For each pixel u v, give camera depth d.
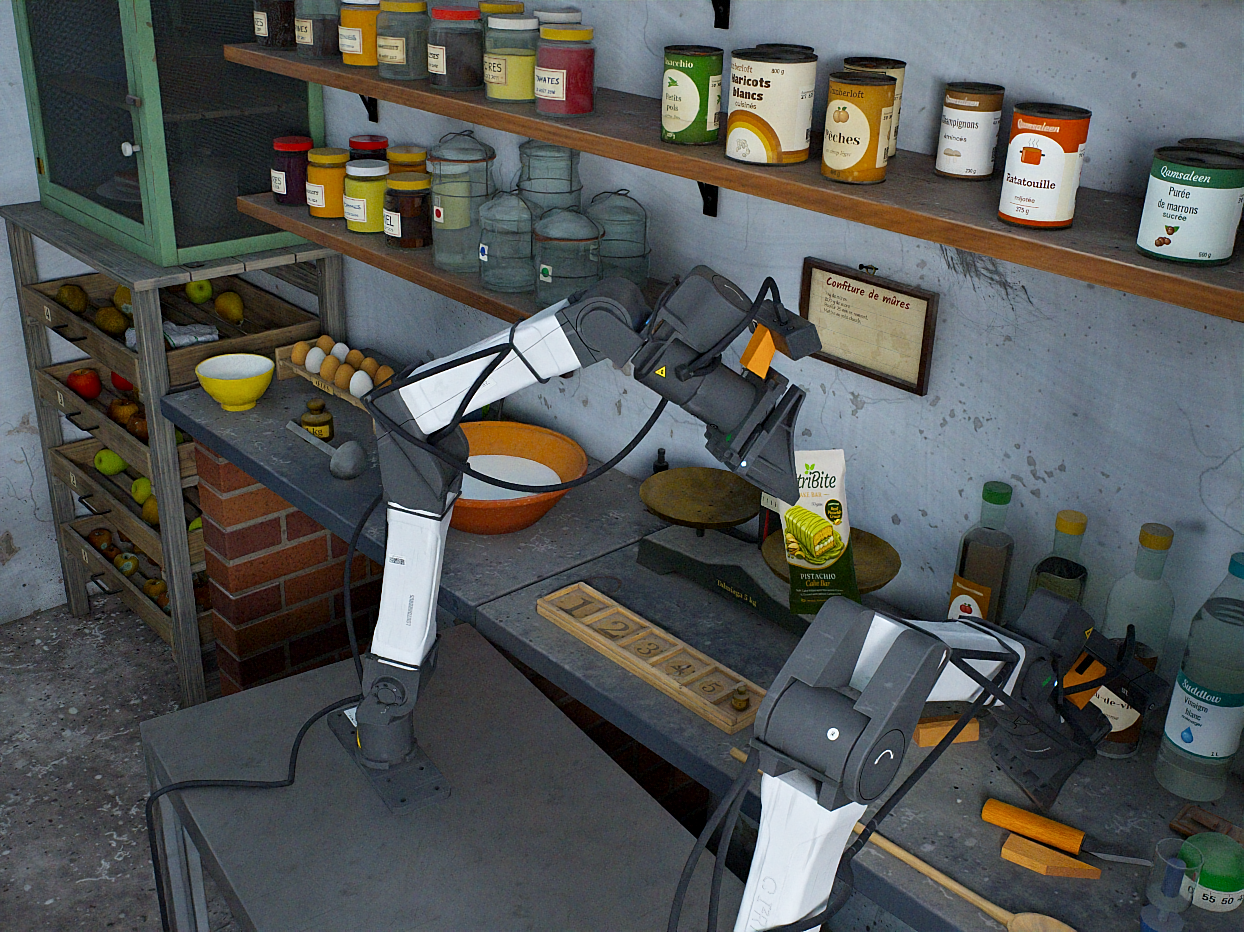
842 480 1.271
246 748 1.491
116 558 3.055
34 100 2.762
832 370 1.809
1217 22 1.315
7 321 3.008
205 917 1.638
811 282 1.778
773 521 1.759
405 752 1.460
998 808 1.403
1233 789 1.478
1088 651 1.217
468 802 1.420
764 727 0.934
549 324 1.200
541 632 1.732
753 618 1.783
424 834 1.370
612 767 1.484
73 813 2.622
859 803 0.901
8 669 3.071
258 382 2.344
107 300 3.030
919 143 1.612
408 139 2.424
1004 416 1.623
